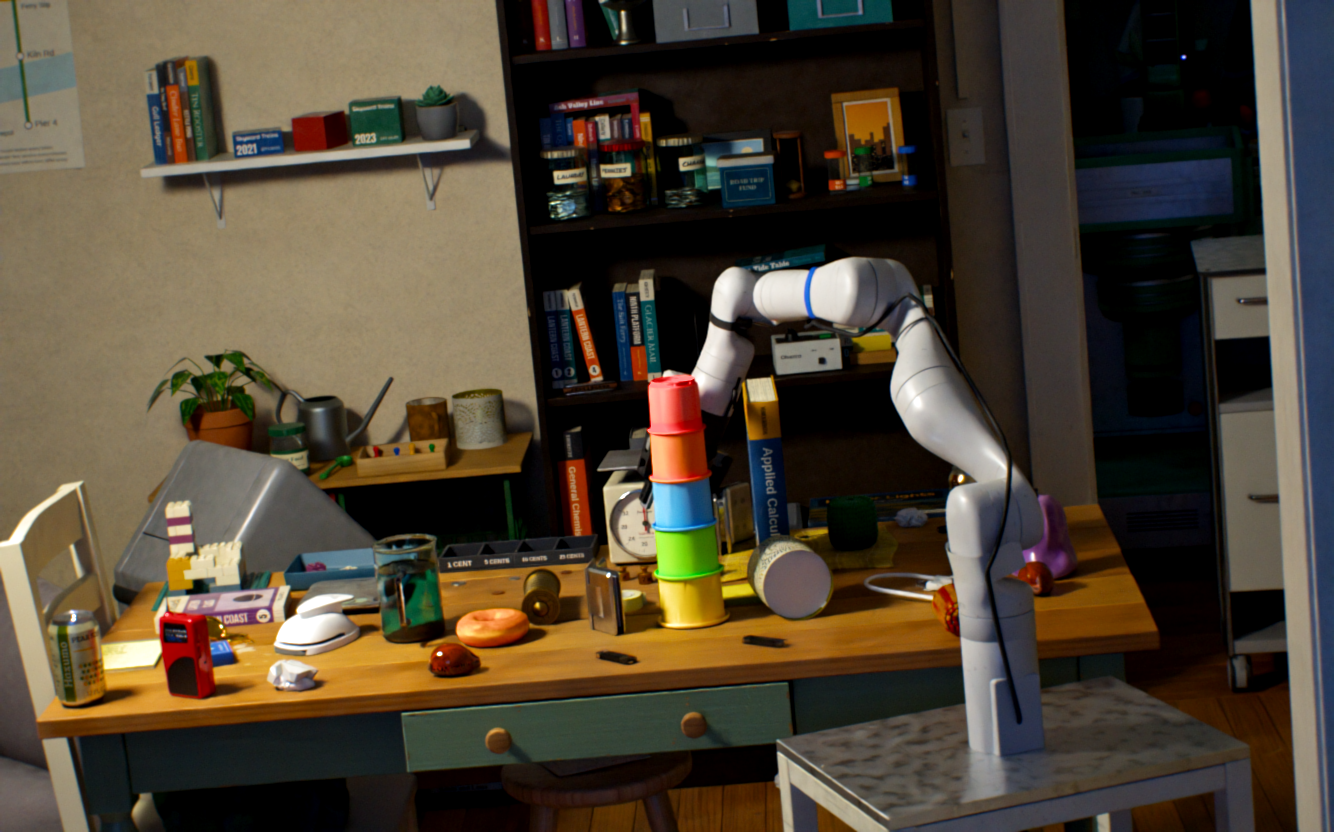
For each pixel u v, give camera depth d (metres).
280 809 4.405
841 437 6.096
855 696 4.116
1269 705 6.131
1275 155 2.908
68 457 6.208
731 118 5.982
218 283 6.128
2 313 6.156
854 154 5.889
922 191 5.722
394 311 6.126
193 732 4.159
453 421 6.165
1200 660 6.485
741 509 4.721
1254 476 6.110
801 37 5.665
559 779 4.610
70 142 6.081
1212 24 8.381
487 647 4.270
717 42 5.672
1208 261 6.144
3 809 4.754
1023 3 5.946
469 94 6.038
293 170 6.079
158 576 5.234
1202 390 7.504
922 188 5.766
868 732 3.890
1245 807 3.705
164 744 4.164
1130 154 7.386
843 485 6.114
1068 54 7.793
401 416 6.167
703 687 4.084
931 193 5.711
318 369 6.155
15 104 6.072
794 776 3.856
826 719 4.123
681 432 4.224
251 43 6.034
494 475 5.841
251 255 6.115
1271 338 3.033
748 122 5.982
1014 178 6.006
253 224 6.103
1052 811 3.624
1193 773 3.677
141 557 5.311
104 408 6.186
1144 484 7.161
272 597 4.578
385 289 6.119
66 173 6.097
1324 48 2.834
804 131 5.982
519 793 4.604
